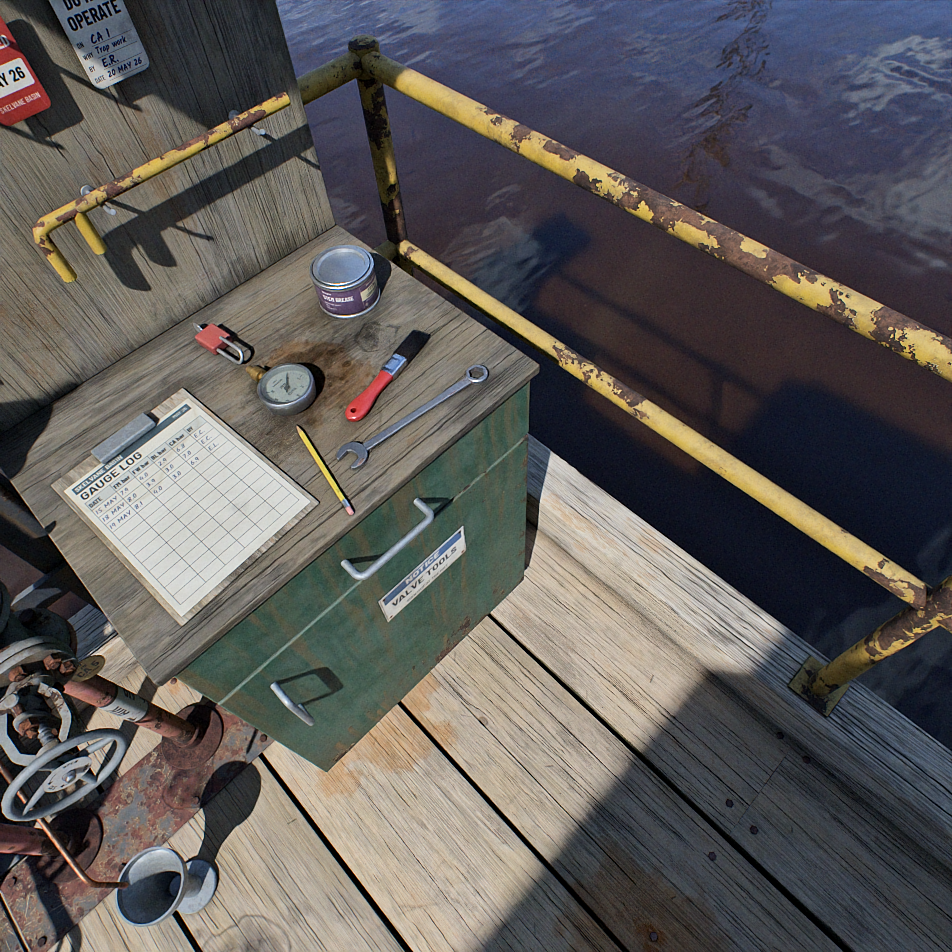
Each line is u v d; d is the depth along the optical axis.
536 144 1.024
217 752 1.580
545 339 1.360
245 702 0.990
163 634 0.801
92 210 0.886
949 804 1.316
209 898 1.417
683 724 1.563
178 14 0.822
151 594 0.830
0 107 0.737
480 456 1.068
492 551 1.388
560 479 1.764
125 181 0.844
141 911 1.271
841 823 1.439
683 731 1.555
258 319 1.080
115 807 1.528
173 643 0.795
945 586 0.986
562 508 1.717
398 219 1.495
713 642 1.518
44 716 0.900
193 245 1.021
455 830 1.472
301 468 0.919
